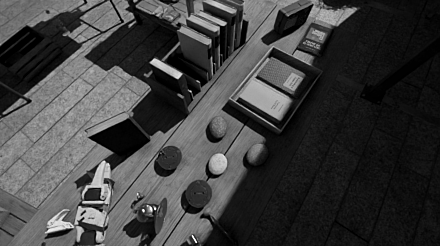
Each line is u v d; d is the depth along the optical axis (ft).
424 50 3.982
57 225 2.155
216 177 2.379
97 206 1.508
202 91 2.826
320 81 2.850
